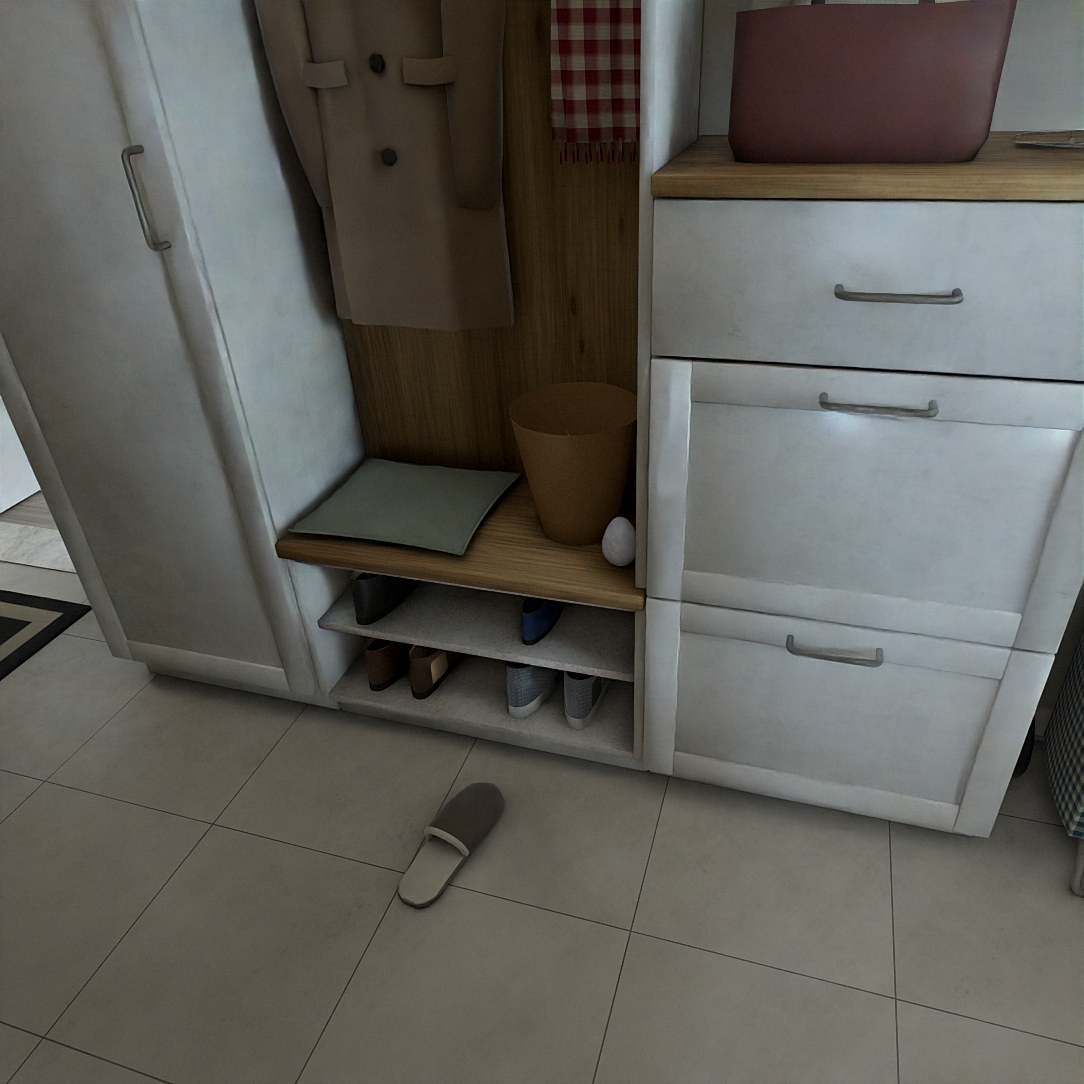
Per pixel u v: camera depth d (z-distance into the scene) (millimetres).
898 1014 1198
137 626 1741
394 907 1379
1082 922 1304
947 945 1282
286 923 1363
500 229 1308
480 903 1379
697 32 1140
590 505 1371
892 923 1317
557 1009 1225
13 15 1106
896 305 963
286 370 1455
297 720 1767
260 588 1551
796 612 1226
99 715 1807
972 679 1206
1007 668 1170
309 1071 1167
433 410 1640
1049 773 1404
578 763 1630
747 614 1254
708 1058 1158
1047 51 1086
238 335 1323
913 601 1162
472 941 1322
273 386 1426
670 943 1305
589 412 1474
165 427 1418
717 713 1387
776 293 996
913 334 974
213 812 1566
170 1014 1244
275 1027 1221
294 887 1420
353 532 1461
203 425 1390
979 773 1281
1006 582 1111
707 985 1246
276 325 1413
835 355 1014
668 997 1233
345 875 1436
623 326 1433
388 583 1602
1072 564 1062
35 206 1257
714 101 1230
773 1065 1147
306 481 1557
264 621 1610
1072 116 1114
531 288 1447
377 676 1670
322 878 1433
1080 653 1339
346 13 1185
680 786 1570
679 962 1278
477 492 1549
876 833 1462
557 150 1313
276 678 1681
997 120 1140
